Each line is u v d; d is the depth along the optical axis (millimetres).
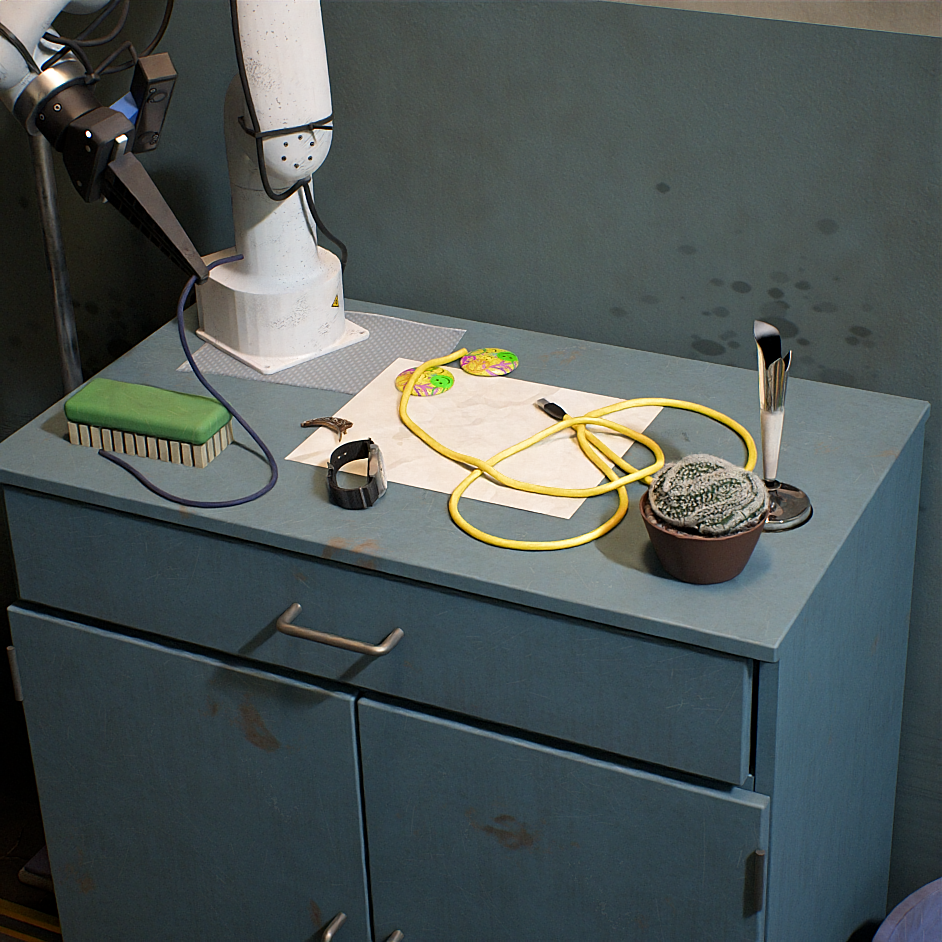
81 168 1883
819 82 1879
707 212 1988
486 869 1863
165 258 2310
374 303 2184
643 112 1970
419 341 2099
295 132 1877
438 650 1769
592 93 1985
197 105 2196
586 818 1782
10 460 1911
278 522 1797
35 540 1928
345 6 2061
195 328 2145
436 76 2052
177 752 1975
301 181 1987
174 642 1929
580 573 1709
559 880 1830
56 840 2118
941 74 1826
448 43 2029
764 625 1634
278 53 1837
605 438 1907
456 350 2079
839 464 1853
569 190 2044
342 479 1859
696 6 1899
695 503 1655
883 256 1929
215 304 2078
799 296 1986
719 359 2056
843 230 1934
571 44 1971
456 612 1741
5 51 1821
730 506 1652
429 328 2124
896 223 1908
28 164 2336
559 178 2043
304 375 2041
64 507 1891
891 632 2004
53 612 1980
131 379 2047
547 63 1991
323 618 1811
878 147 1882
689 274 2027
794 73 1885
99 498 1860
